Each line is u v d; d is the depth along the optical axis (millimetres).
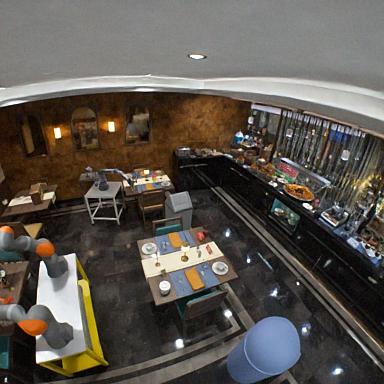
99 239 3114
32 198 2478
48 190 2996
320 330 1893
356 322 1902
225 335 1922
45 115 2857
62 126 3126
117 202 4172
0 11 212
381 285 1640
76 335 1170
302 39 462
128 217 3742
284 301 2327
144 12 401
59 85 2147
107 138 3684
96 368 1418
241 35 559
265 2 297
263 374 1075
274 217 3468
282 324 1140
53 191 2981
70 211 3699
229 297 2394
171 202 2977
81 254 2760
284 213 3327
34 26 351
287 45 561
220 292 1562
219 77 2178
